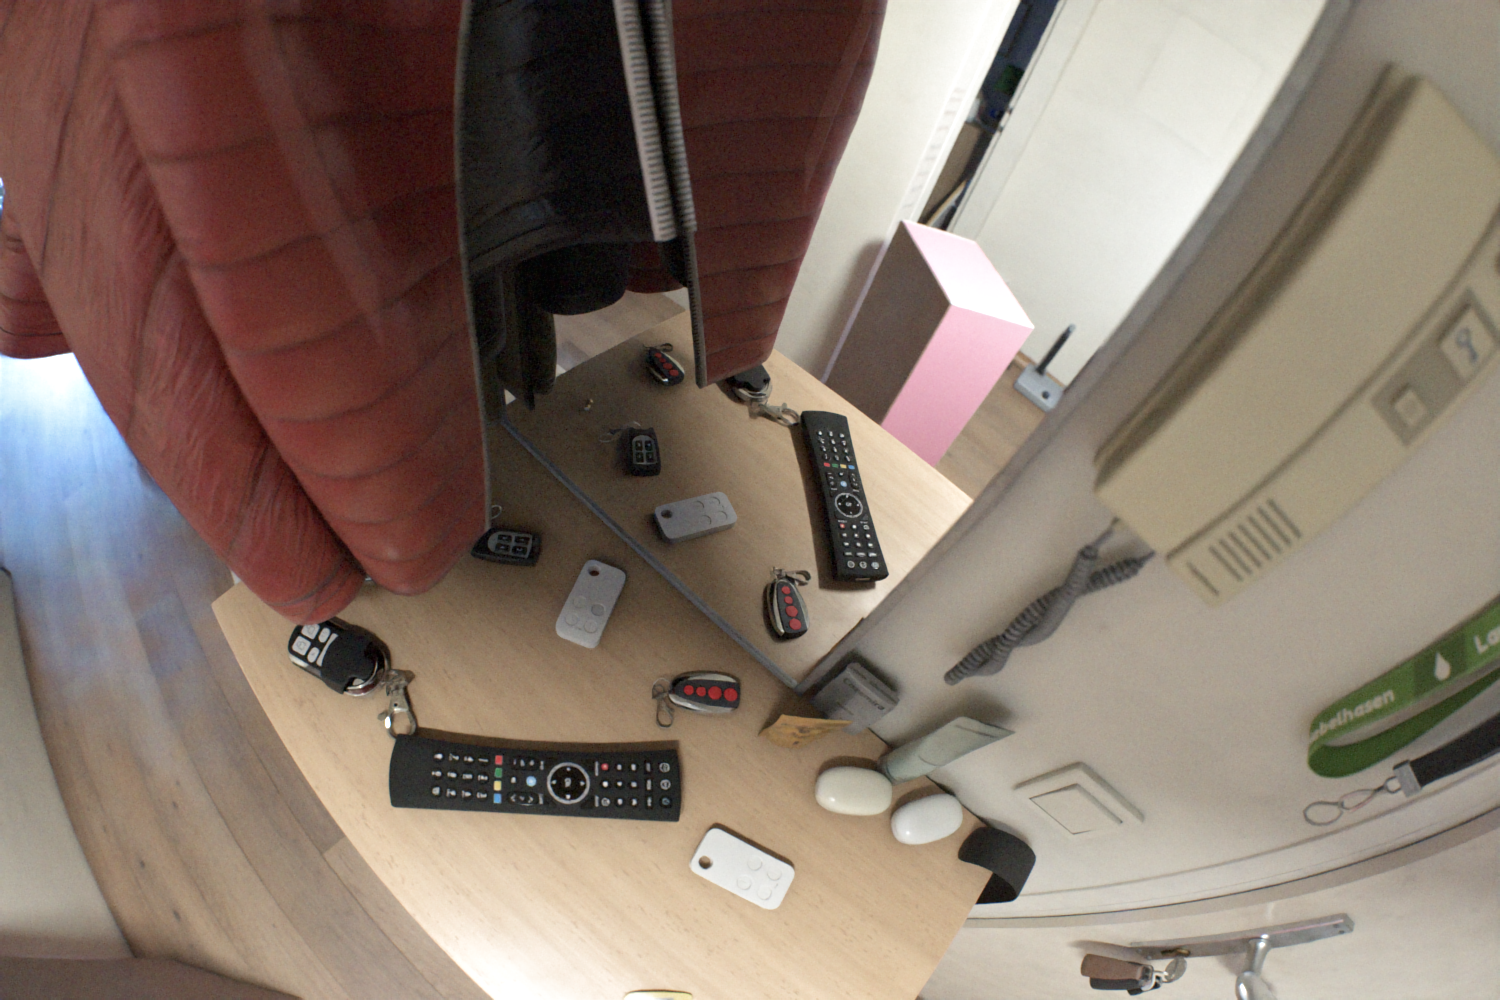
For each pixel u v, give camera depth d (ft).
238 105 0.328
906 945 1.249
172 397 0.614
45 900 1.375
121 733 2.820
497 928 1.080
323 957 2.607
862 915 1.283
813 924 1.250
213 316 0.472
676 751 1.446
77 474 3.751
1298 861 0.758
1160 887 1.120
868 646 1.403
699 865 1.259
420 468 0.892
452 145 0.748
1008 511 0.928
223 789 2.992
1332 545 0.541
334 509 0.842
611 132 0.830
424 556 1.042
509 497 1.755
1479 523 0.336
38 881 1.418
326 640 1.297
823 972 1.177
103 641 3.119
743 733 1.514
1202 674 0.800
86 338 0.514
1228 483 0.514
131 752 2.788
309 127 0.424
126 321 0.507
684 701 1.495
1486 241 0.179
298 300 0.531
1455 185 0.173
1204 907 0.993
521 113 0.842
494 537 1.626
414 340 0.764
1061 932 1.484
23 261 0.459
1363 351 0.331
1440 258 0.220
